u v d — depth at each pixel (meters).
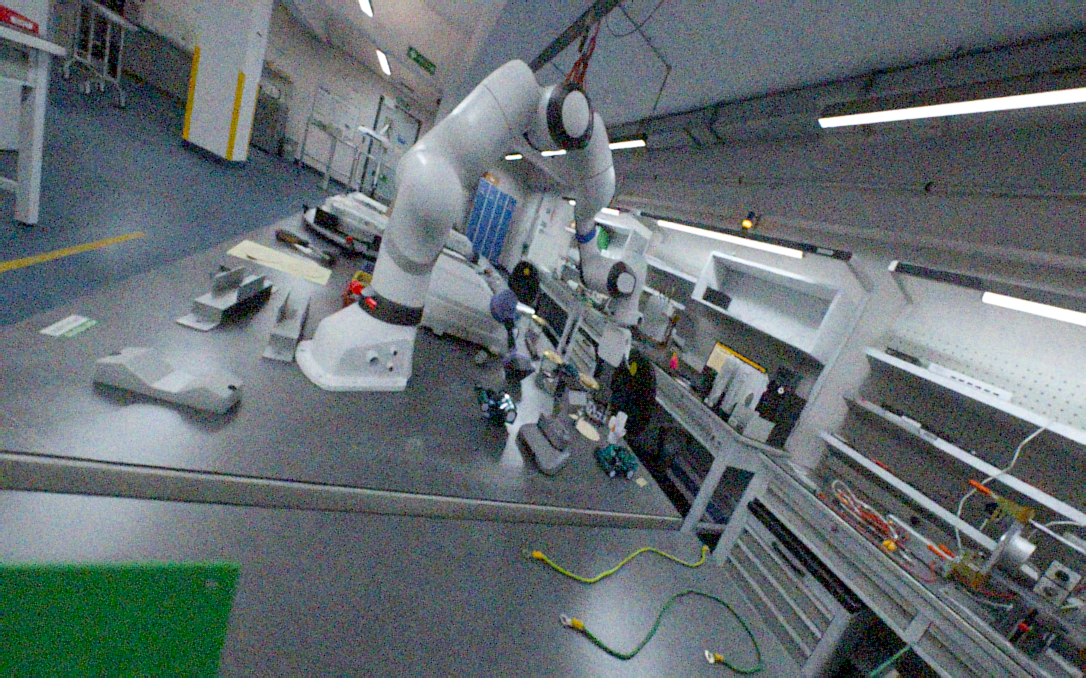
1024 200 1.755
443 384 0.759
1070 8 1.474
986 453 1.727
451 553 0.417
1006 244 1.775
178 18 6.152
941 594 1.330
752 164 3.261
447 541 0.429
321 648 0.282
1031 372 1.664
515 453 0.673
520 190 9.750
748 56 2.653
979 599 1.607
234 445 0.392
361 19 4.689
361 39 7.299
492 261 9.606
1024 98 1.220
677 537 0.714
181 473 0.342
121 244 2.020
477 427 0.683
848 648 1.712
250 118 4.735
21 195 1.699
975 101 1.320
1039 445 1.597
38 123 1.664
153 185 2.916
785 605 1.667
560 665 0.369
